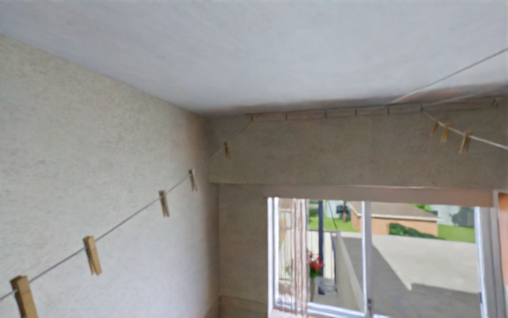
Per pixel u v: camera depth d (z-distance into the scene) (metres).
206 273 1.283
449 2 0.379
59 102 0.557
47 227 0.532
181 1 0.365
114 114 0.704
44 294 0.530
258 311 1.368
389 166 1.053
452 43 0.506
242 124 1.269
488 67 0.641
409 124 1.033
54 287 0.548
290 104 1.015
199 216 1.213
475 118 0.967
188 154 1.115
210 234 1.338
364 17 0.408
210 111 1.146
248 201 1.407
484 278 1.154
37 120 0.515
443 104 0.979
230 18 0.407
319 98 0.920
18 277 0.296
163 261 0.923
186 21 0.415
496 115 0.949
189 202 1.119
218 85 0.761
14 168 0.478
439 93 0.866
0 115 0.460
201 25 0.427
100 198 0.656
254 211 1.395
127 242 0.748
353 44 0.499
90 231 0.627
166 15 0.399
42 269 0.524
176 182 1.016
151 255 0.856
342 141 1.115
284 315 1.378
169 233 0.963
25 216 0.494
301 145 1.173
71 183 0.580
